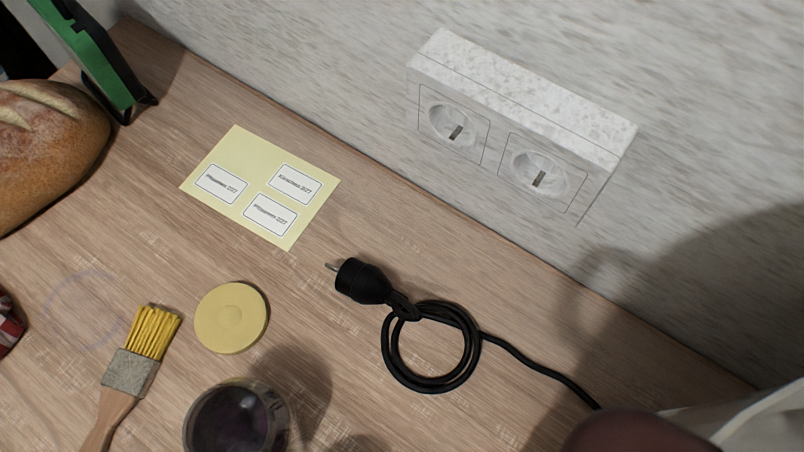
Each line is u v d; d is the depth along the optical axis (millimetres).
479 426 464
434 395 476
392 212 558
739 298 395
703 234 365
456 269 529
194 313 511
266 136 602
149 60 656
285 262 534
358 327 504
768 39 237
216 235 548
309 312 511
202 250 540
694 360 487
